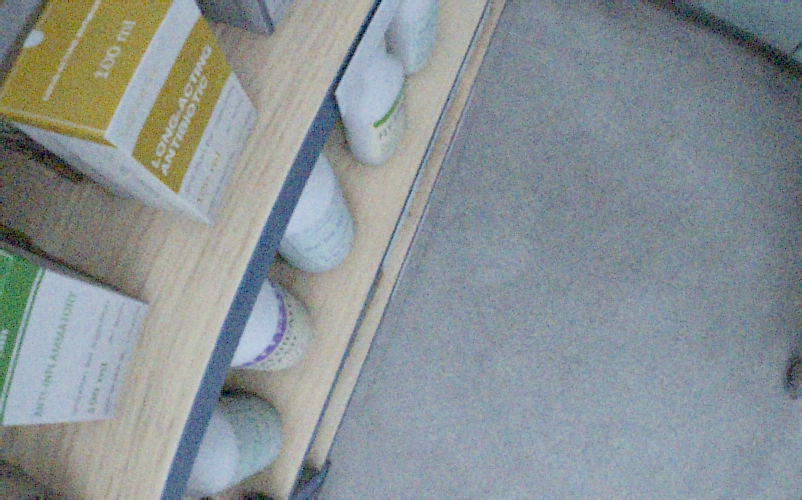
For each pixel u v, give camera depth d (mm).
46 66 149
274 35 260
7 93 148
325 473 909
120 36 150
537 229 1007
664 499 897
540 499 908
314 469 830
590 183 1023
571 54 1082
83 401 195
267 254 255
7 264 136
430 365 962
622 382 946
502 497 911
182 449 225
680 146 1036
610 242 999
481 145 1042
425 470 925
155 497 216
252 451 479
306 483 723
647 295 977
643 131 1043
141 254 239
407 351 968
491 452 929
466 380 956
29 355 154
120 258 239
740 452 908
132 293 235
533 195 1020
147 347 230
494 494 913
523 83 1069
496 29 1097
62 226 243
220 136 219
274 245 260
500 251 1000
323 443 844
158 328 232
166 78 165
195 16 167
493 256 999
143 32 149
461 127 1051
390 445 936
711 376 942
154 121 167
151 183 188
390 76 532
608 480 911
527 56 1082
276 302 464
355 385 871
